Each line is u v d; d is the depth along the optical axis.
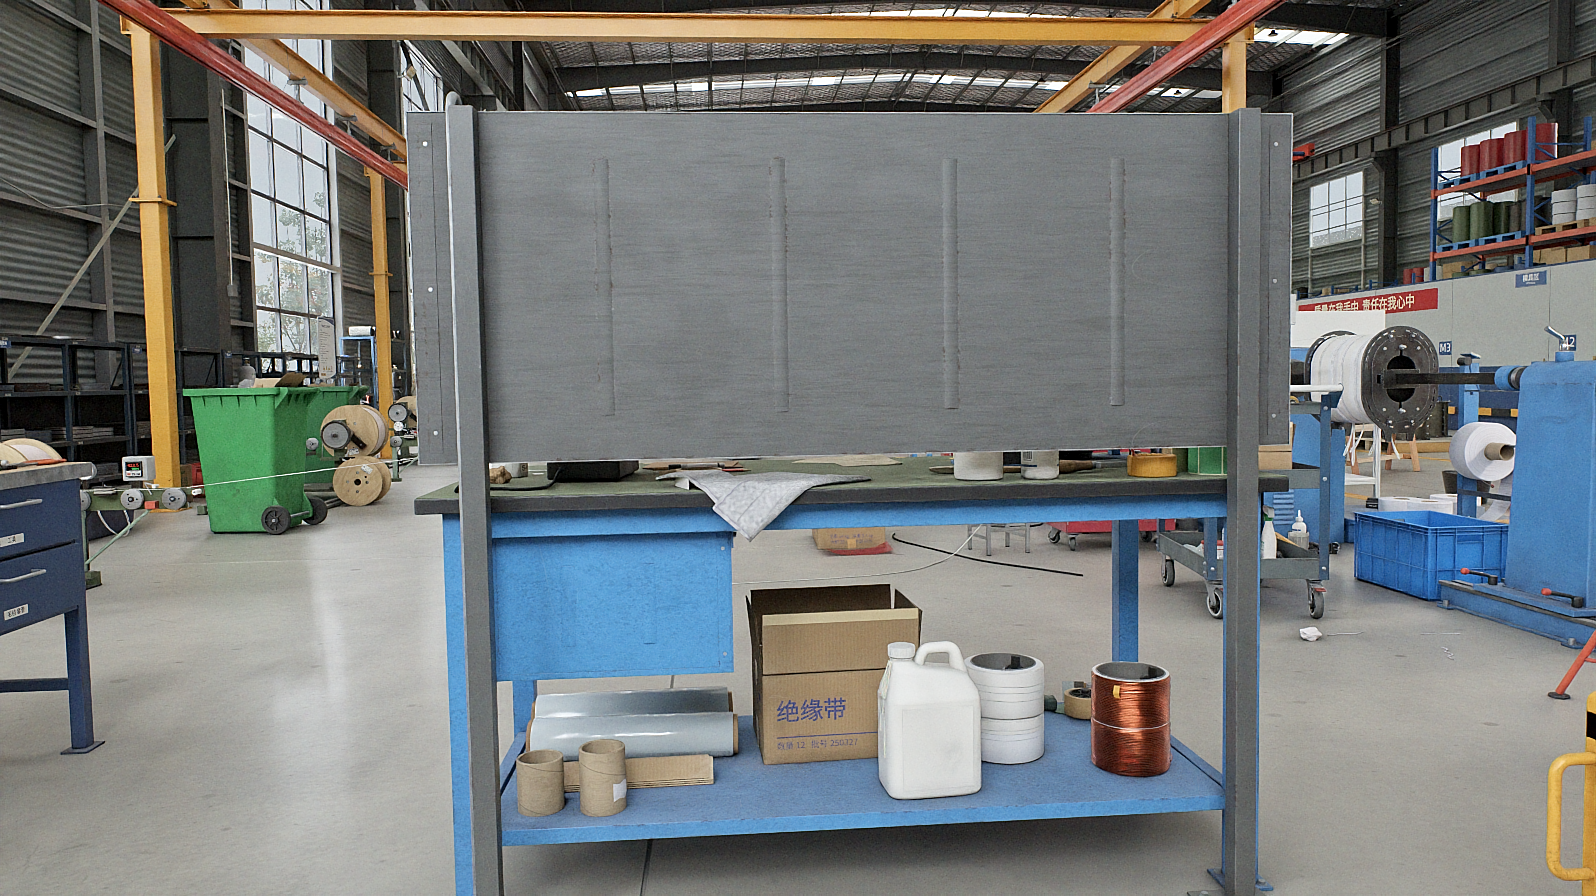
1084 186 1.916
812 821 2.015
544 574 1.989
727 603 2.019
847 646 2.287
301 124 10.786
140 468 5.009
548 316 1.853
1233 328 1.927
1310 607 4.359
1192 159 1.929
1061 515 2.021
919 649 2.120
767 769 2.255
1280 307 1.958
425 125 1.818
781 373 1.889
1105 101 10.962
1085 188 1.917
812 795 2.110
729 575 2.017
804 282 1.885
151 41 8.614
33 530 2.750
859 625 2.286
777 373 1.888
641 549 2.001
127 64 14.134
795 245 1.881
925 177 1.892
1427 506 5.864
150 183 8.653
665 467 2.391
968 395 1.920
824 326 1.892
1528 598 4.032
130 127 14.148
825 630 2.277
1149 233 1.930
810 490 1.940
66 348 10.269
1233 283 1.924
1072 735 2.435
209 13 8.685
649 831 1.991
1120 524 2.631
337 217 21.434
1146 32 9.312
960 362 1.916
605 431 1.872
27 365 11.928
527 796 2.029
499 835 1.872
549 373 1.859
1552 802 1.630
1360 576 5.071
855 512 1.989
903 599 2.466
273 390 7.228
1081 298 1.927
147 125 8.627
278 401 7.286
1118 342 1.935
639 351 1.869
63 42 12.755
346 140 11.964
